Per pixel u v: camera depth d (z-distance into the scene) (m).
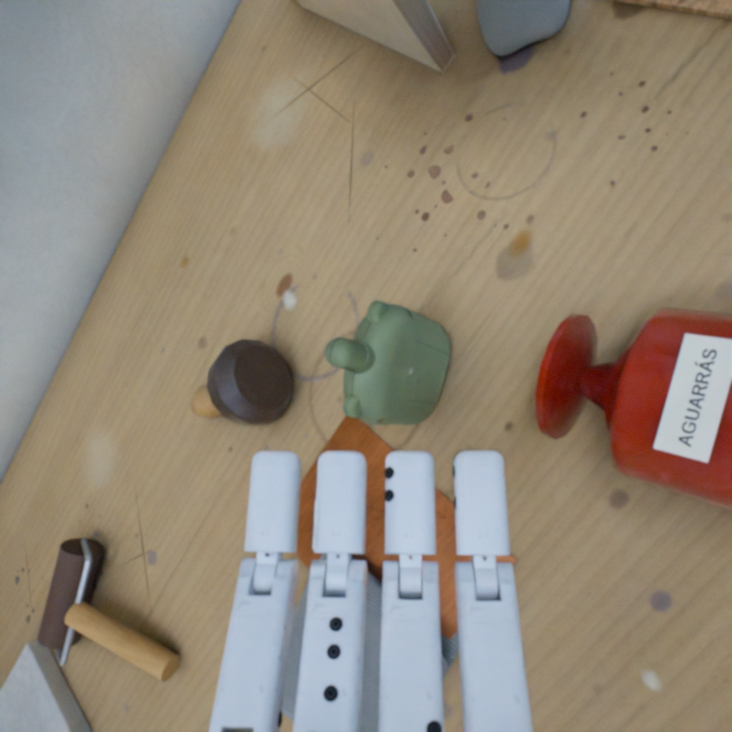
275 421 0.436
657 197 0.306
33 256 0.519
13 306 0.535
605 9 0.331
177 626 0.473
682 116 0.303
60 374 0.602
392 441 0.380
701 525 0.281
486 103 0.366
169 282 0.520
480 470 0.145
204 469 0.473
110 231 0.559
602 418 0.311
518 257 0.345
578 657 0.306
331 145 0.432
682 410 0.211
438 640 0.128
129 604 0.508
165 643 0.479
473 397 0.353
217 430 0.469
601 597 0.303
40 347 0.583
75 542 0.526
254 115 0.481
